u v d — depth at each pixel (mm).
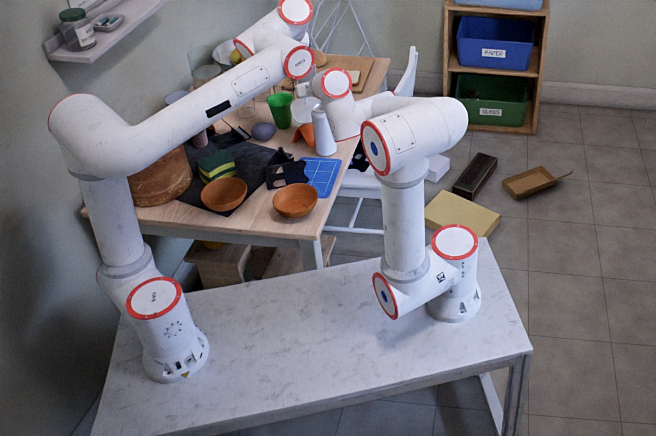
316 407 1338
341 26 3434
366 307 1541
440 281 1405
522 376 1519
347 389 1348
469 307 1511
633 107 3552
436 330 1491
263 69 1261
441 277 1406
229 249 1873
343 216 2691
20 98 1413
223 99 1204
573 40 3369
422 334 1480
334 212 2711
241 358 1399
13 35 1380
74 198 1629
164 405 1288
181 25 2141
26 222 1459
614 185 2952
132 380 1333
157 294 1289
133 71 1873
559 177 2844
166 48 2054
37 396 1558
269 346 1432
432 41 3440
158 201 1650
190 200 1678
